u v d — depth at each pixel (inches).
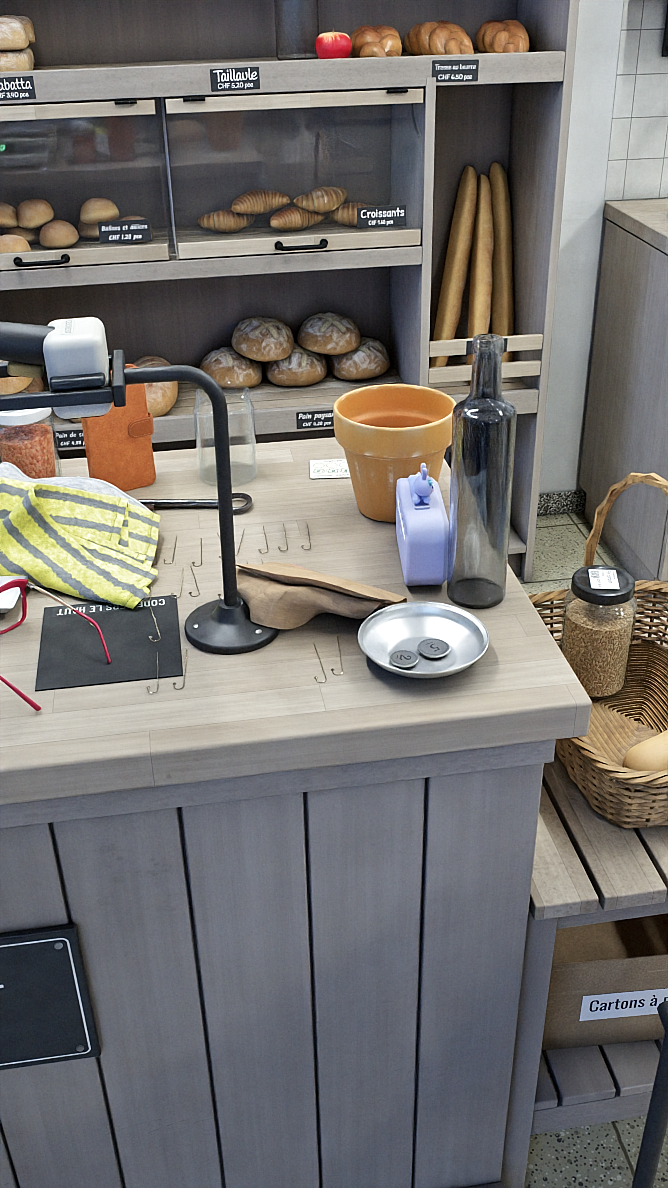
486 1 101.81
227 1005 48.10
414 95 92.04
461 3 101.57
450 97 105.58
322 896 45.71
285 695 40.31
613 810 51.73
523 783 44.25
